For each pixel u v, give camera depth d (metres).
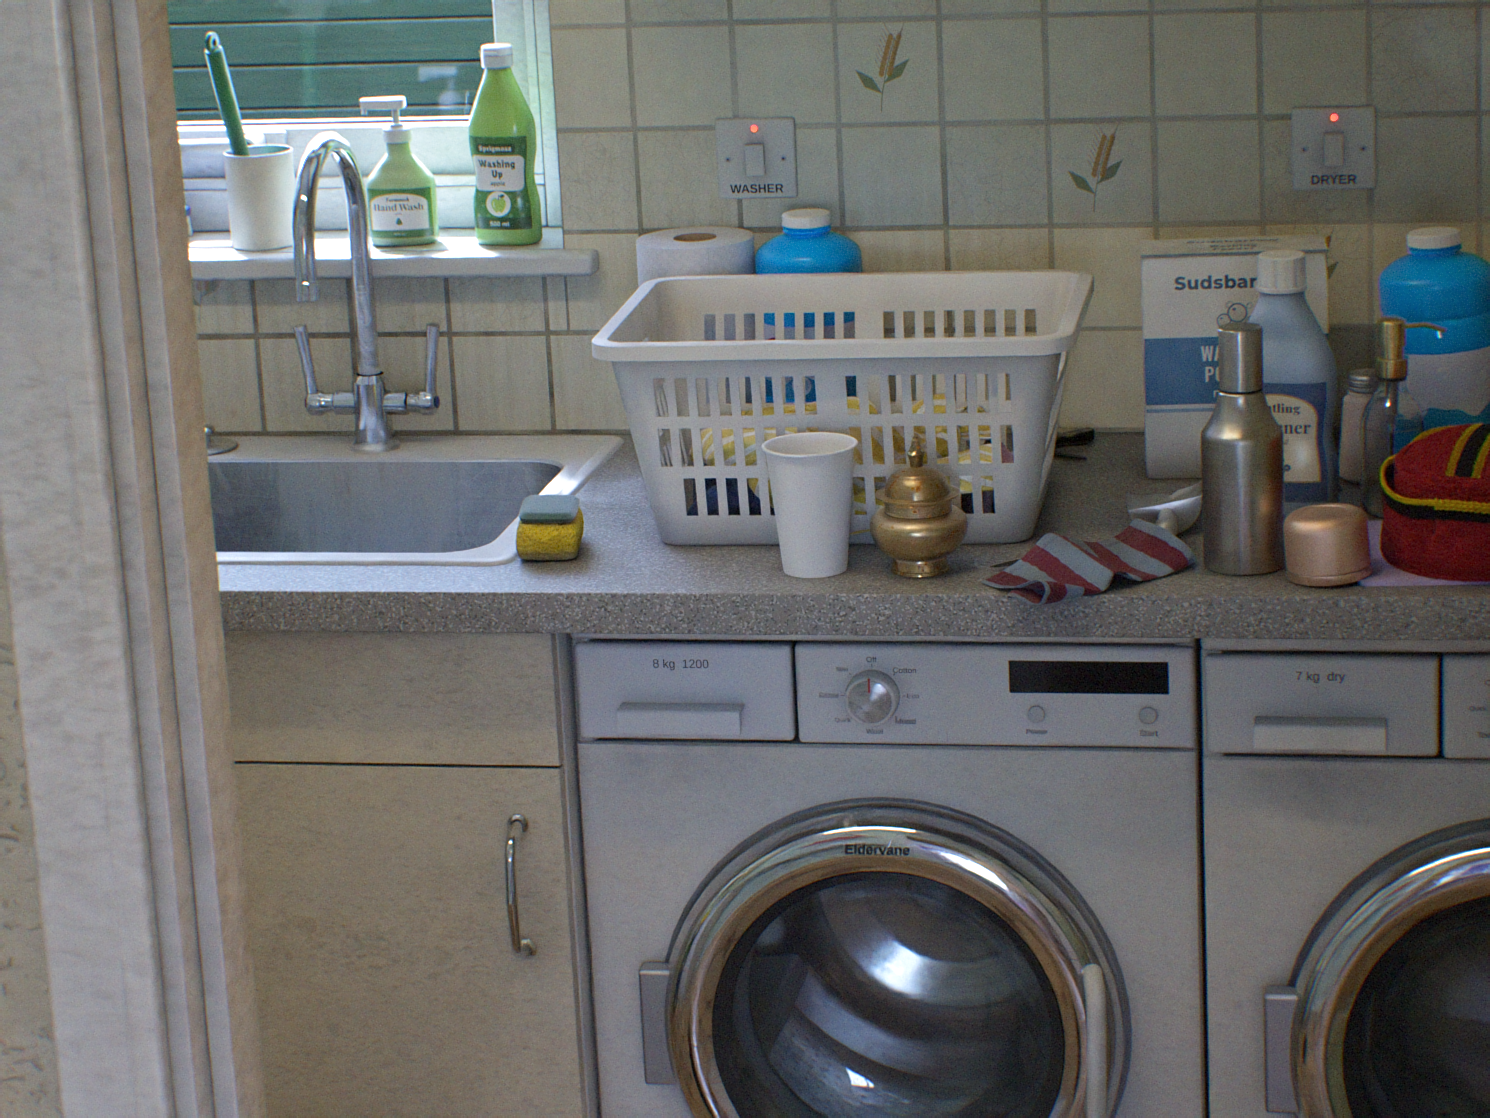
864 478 3.701
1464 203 3.939
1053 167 4.012
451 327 4.188
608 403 4.176
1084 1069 3.647
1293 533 3.465
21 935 1.881
